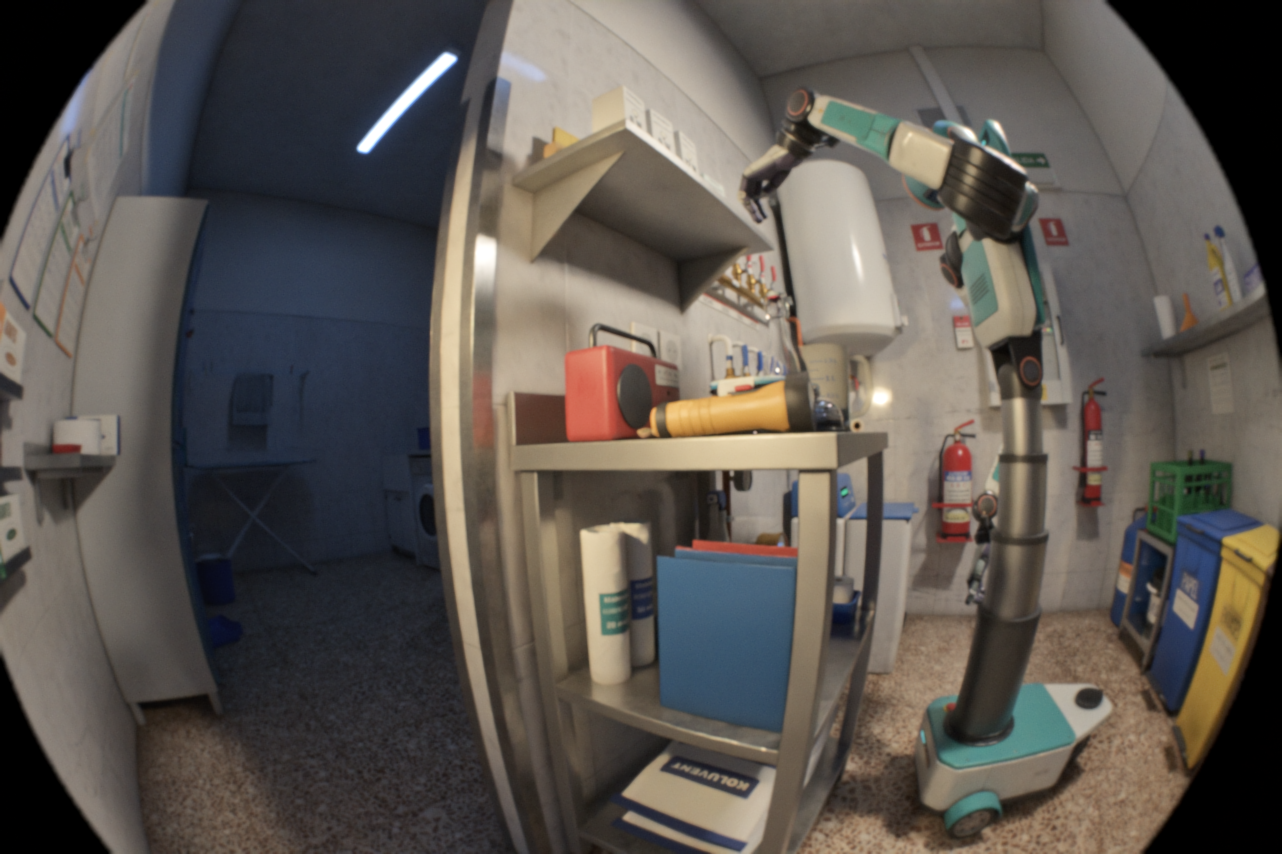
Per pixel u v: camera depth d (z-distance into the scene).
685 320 1.113
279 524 2.924
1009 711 0.586
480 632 0.647
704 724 0.529
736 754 0.475
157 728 0.623
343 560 3.333
